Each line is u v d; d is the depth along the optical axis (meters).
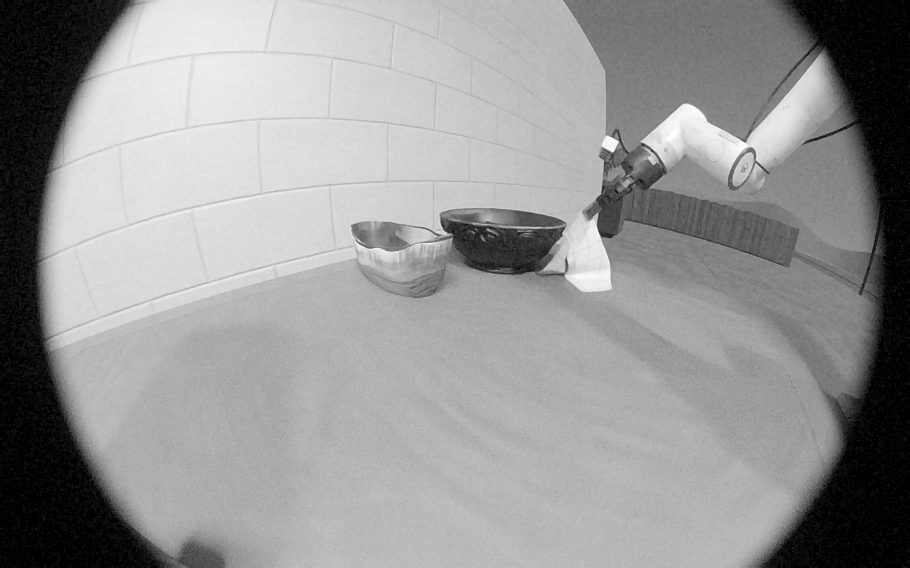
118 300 0.181
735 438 0.088
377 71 0.565
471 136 0.940
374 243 0.482
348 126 0.577
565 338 0.273
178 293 0.331
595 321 0.307
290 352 0.221
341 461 0.121
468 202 1.044
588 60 1.749
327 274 0.444
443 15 0.617
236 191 0.409
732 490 0.051
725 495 0.051
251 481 0.081
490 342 0.269
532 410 0.176
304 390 0.176
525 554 0.068
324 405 0.166
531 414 0.172
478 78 0.858
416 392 0.195
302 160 0.517
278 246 0.534
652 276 0.482
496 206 1.204
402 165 0.755
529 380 0.211
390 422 0.161
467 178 0.997
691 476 0.081
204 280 0.387
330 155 0.571
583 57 1.638
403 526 0.085
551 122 1.419
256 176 0.438
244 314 0.275
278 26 0.302
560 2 1.130
